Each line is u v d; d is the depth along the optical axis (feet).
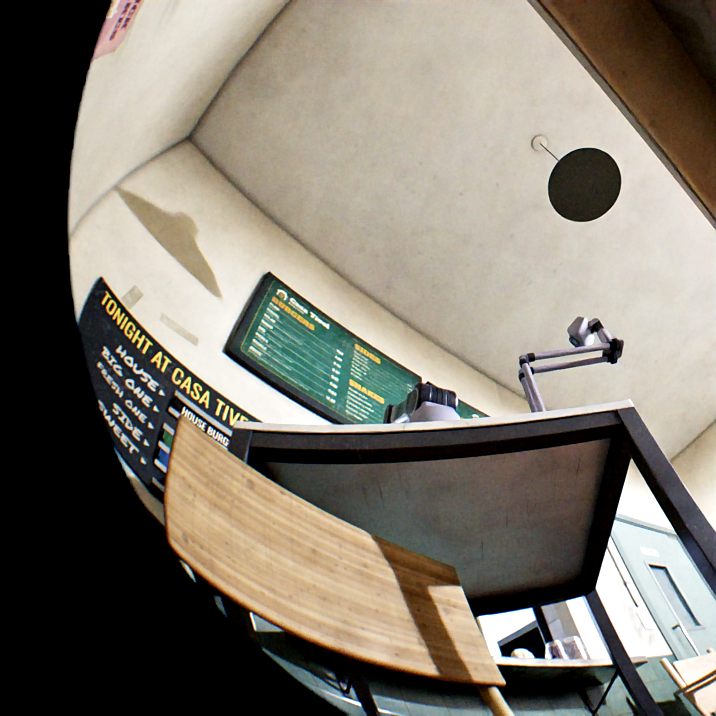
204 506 0.664
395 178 7.368
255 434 1.365
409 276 8.084
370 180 7.184
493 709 0.874
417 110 7.134
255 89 5.752
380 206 7.413
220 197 5.478
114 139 2.485
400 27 6.516
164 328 3.053
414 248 7.947
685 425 13.111
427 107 7.189
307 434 1.496
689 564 9.057
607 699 3.711
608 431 2.029
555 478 2.155
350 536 1.172
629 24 0.703
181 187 4.606
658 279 10.566
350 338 6.229
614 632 2.325
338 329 6.116
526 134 8.104
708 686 3.964
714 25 0.609
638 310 10.659
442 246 8.170
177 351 3.077
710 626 7.026
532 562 2.389
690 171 0.854
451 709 2.280
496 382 9.705
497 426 1.863
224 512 0.730
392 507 1.803
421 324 8.517
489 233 8.481
